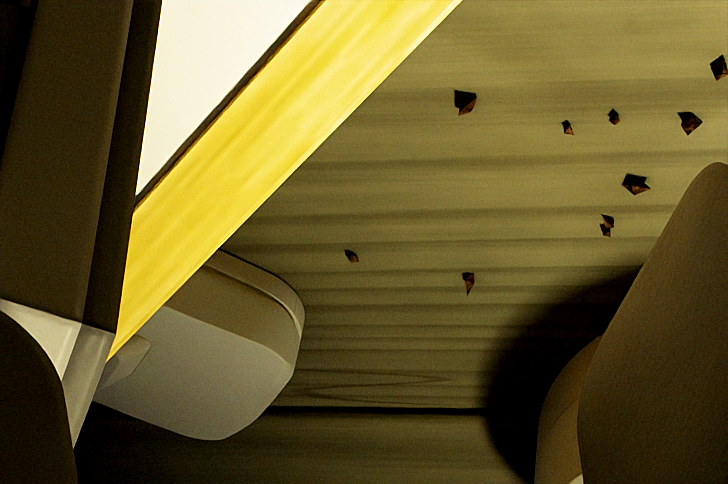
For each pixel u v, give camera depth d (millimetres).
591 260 389
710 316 119
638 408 126
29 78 100
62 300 89
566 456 399
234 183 187
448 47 350
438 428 439
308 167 379
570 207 378
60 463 80
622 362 131
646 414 125
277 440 451
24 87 99
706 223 124
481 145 368
